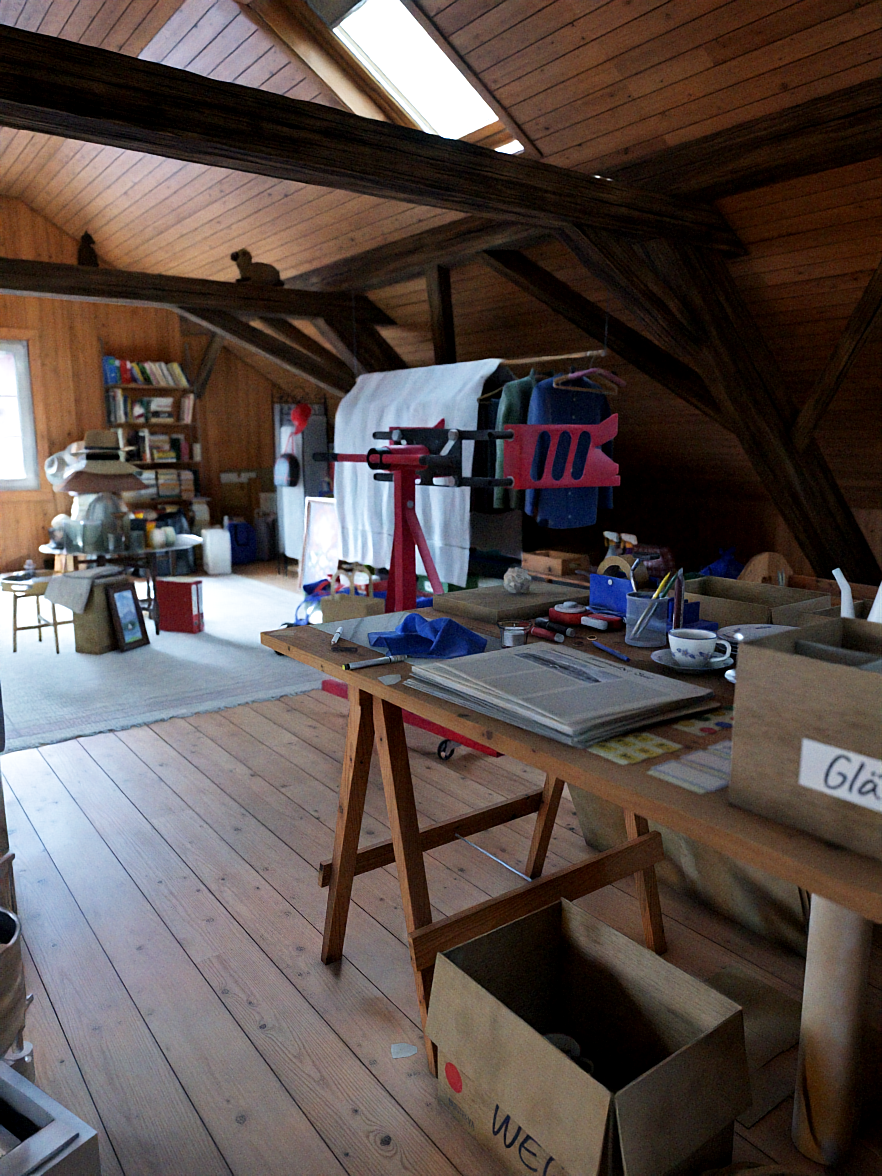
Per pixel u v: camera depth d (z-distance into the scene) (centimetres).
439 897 217.5
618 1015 153.3
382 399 516.7
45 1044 165.1
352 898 217.2
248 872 230.4
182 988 181.9
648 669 150.9
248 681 409.3
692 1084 123.2
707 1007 136.4
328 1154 139.5
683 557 679.6
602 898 216.8
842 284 374.4
